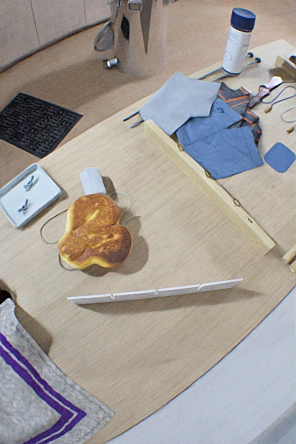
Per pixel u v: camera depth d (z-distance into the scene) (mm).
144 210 677
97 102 1966
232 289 614
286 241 656
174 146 691
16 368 494
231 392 338
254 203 690
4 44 1860
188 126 748
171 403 508
